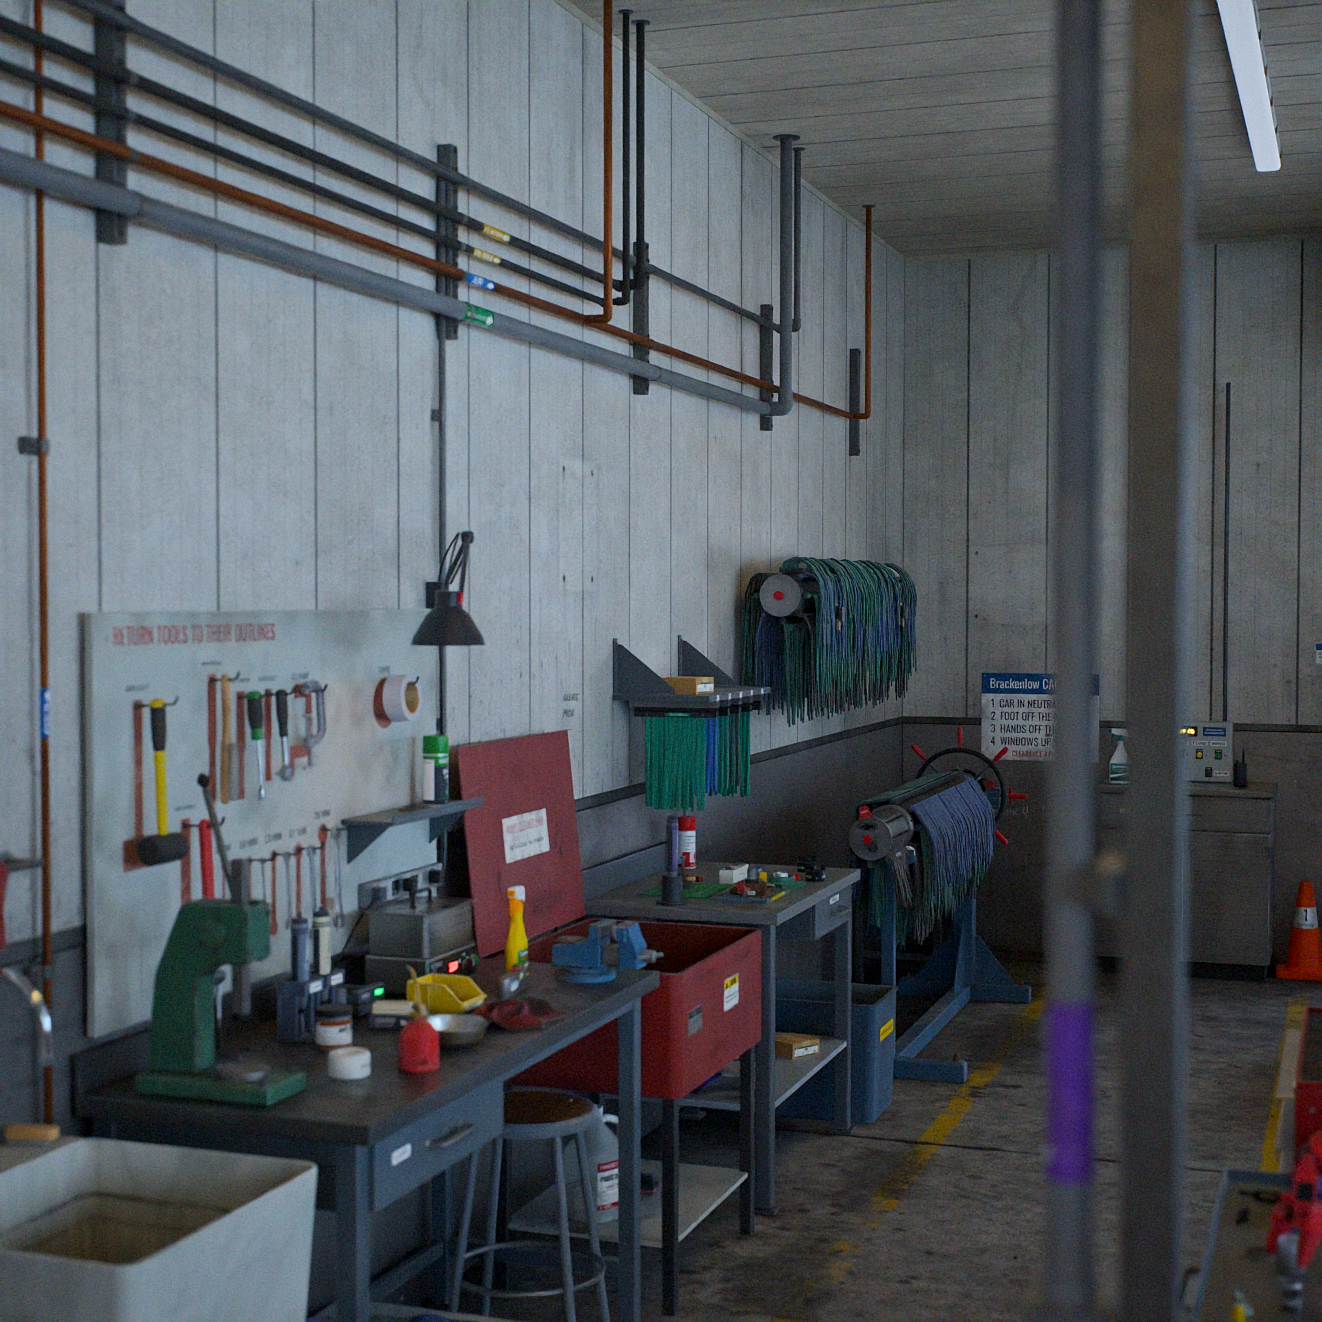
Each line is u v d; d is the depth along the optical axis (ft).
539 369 18.658
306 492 14.554
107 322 12.219
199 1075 11.946
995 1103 23.164
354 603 15.271
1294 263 31.366
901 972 31.292
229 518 13.566
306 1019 13.544
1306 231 31.157
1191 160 4.518
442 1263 16.412
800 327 25.537
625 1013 15.783
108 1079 12.186
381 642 15.469
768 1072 18.949
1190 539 32.043
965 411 33.231
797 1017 22.430
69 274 11.854
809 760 28.055
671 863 19.386
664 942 18.671
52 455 11.720
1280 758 31.671
